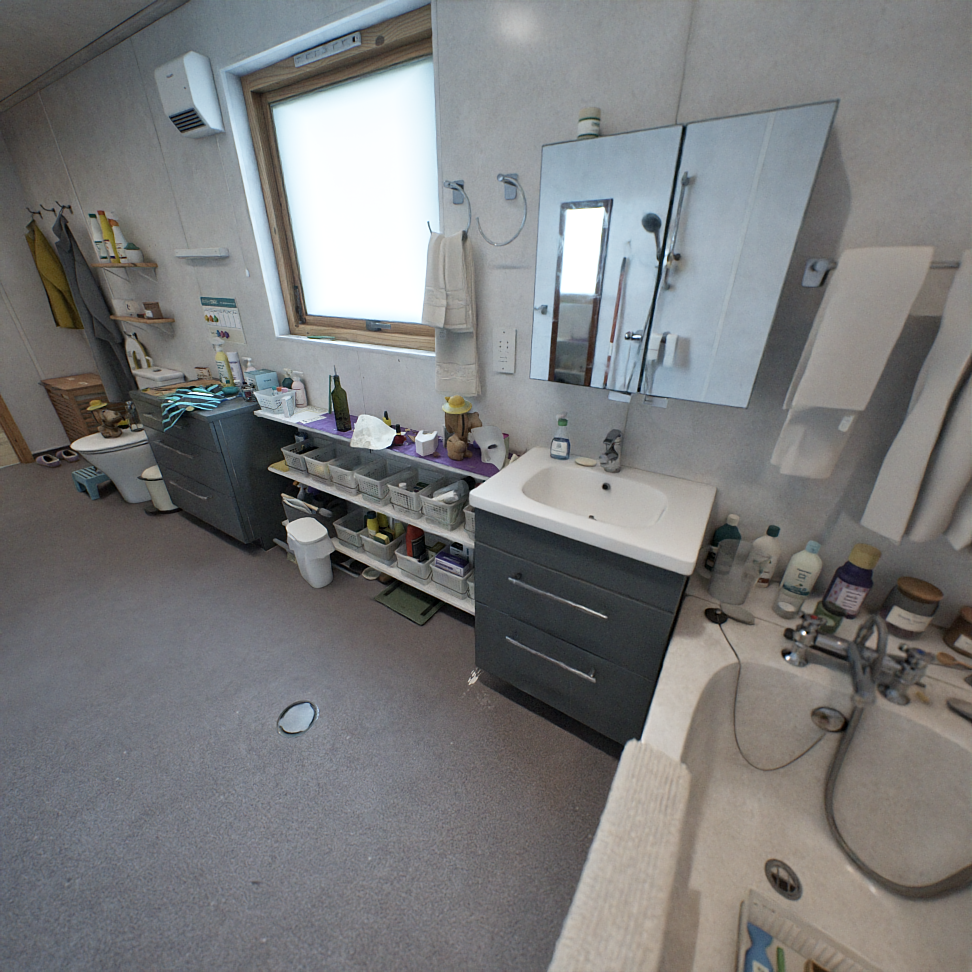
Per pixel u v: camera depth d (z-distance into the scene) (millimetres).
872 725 909
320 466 2029
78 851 1126
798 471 1019
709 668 974
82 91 2192
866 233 891
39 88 2382
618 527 1042
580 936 567
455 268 1333
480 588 1347
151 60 1835
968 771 811
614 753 1359
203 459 2096
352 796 1248
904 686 884
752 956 826
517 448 1581
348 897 1046
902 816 905
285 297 2076
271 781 1286
